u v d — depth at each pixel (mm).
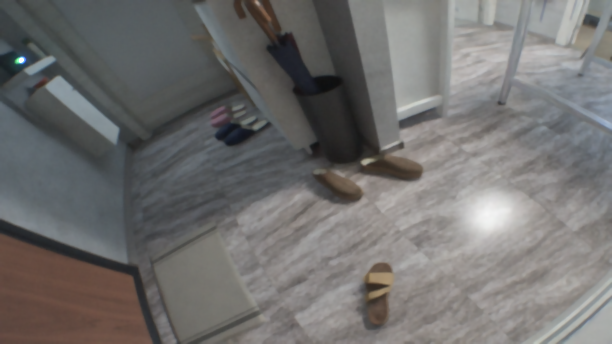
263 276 918
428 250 916
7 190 462
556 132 1179
